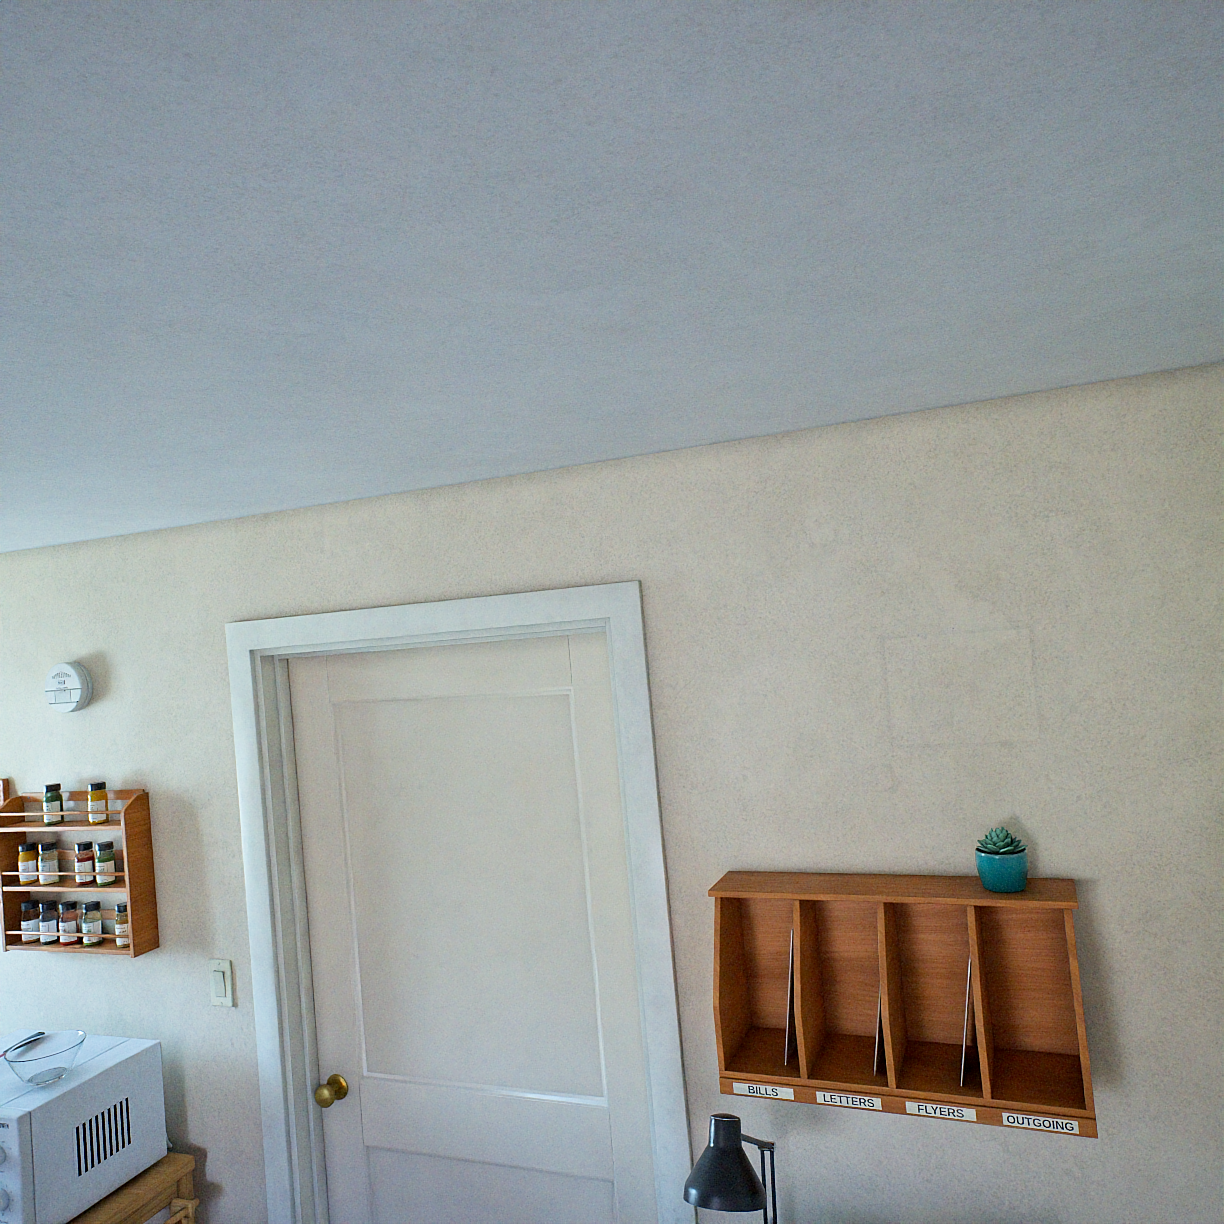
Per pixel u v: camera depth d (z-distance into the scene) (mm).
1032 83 674
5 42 539
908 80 653
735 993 1878
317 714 2460
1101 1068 1732
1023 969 1766
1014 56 638
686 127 686
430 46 569
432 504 2224
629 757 2037
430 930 2362
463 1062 2334
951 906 1809
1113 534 1705
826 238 917
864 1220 1892
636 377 1373
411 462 1880
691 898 2009
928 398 1709
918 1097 1653
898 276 1044
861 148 743
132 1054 2389
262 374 1201
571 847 2216
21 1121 2129
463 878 2324
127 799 2585
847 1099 1694
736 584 1959
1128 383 1692
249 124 636
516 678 2246
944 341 1332
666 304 1065
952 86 667
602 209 807
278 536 2391
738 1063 1804
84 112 609
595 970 2188
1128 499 1695
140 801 2541
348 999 2441
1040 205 889
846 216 869
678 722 2011
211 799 2487
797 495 1909
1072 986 1585
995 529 1775
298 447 1651
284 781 2458
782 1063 1789
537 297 1006
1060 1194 1762
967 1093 1634
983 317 1233
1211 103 731
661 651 2022
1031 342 1384
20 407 1265
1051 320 1278
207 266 858
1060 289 1148
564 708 2215
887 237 929
